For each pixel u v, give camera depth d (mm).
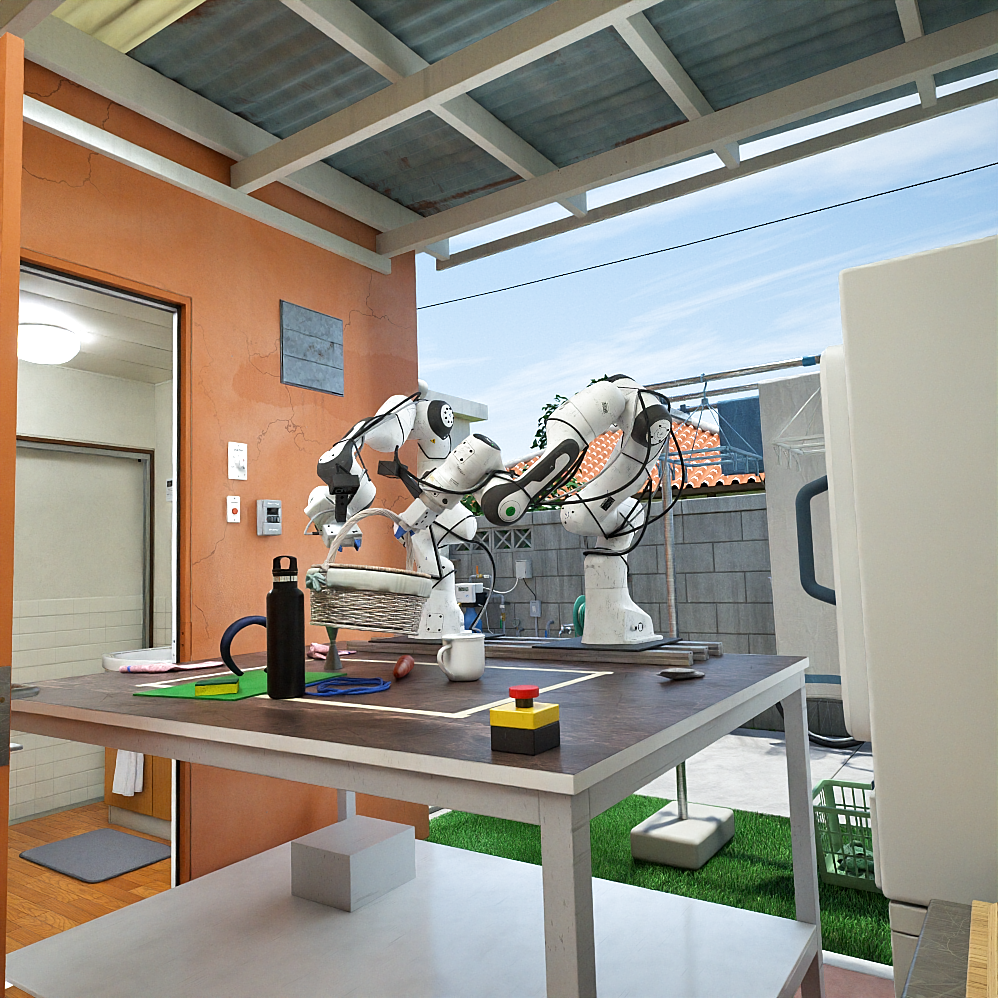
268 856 2347
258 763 1204
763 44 2200
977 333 791
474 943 1760
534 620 5940
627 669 1763
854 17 2076
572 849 899
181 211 2425
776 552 2786
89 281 2197
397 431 2166
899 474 824
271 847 2523
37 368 3726
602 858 2886
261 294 2659
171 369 3933
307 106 2499
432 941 1776
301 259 2821
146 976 1661
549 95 2433
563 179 2665
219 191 2512
